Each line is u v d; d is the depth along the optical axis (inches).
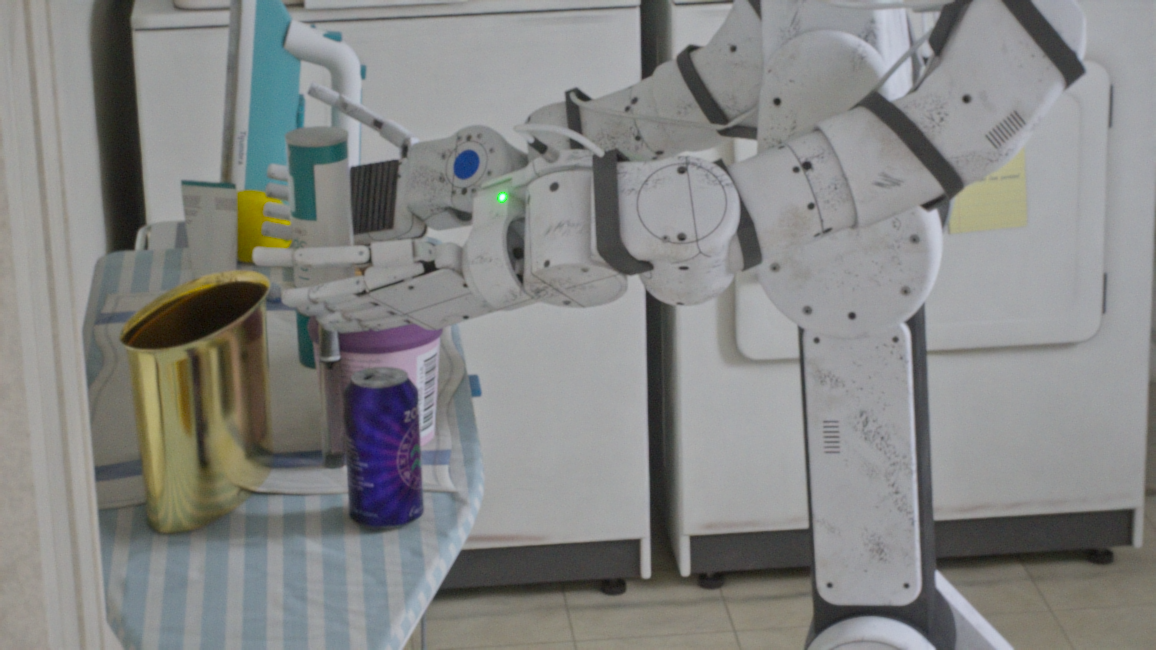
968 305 164.94
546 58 159.26
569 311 164.01
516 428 165.95
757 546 170.33
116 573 89.40
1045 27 84.88
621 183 84.67
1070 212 163.73
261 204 117.03
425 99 159.37
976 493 169.84
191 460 91.60
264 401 95.42
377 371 91.83
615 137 107.58
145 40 156.92
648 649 164.21
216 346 91.50
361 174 114.44
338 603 86.89
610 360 165.16
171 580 88.80
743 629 166.35
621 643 165.04
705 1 159.18
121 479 96.54
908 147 84.88
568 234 84.91
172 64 157.47
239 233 116.77
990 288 164.73
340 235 104.46
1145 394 168.83
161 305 94.62
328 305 90.96
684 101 105.94
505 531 167.90
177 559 90.29
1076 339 166.11
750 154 160.83
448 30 158.26
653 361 178.32
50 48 63.33
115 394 104.14
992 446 168.99
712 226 83.90
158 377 90.29
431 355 97.60
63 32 143.25
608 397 165.86
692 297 86.46
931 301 164.66
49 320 46.96
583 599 170.79
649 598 170.68
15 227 34.41
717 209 84.11
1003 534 171.52
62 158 64.17
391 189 113.43
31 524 34.21
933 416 168.05
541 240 85.25
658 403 176.81
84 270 147.76
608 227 83.88
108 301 114.03
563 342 164.56
